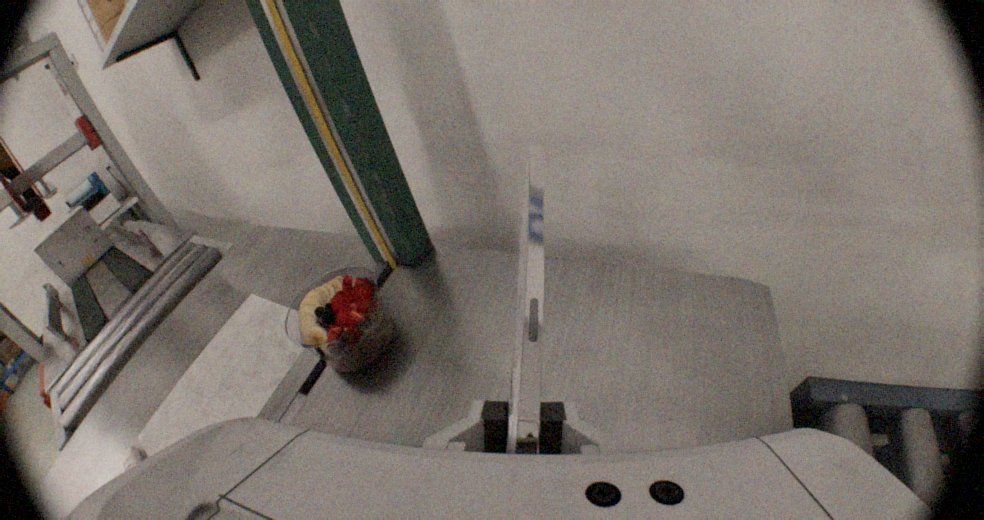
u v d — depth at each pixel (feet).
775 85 1.018
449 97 1.648
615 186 1.652
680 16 1.018
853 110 0.907
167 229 3.031
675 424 0.806
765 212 1.385
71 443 1.036
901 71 0.709
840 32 0.767
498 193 1.978
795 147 1.128
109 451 0.997
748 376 0.834
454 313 1.292
